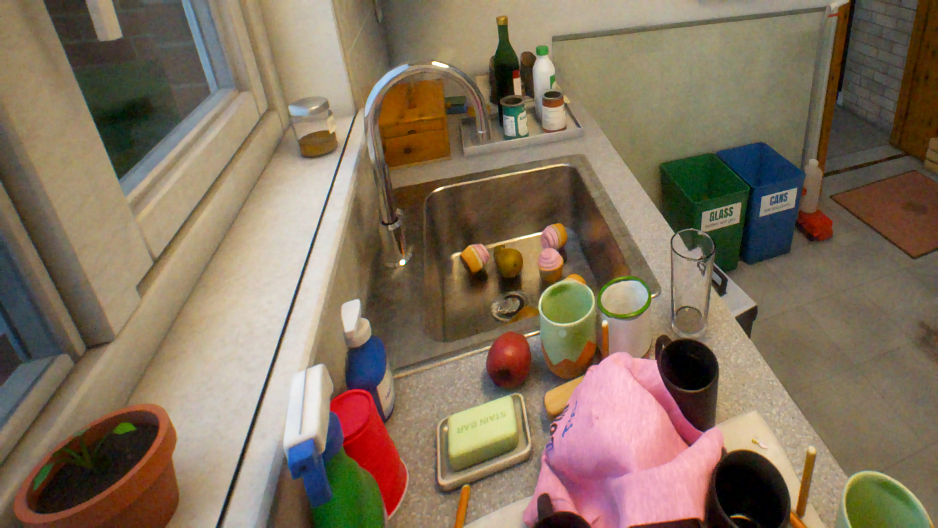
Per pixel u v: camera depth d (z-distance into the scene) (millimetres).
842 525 463
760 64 2375
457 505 571
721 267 2251
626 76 2126
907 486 1462
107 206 495
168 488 380
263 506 394
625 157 2261
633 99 2176
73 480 352
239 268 639
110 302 466
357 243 919
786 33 2372
